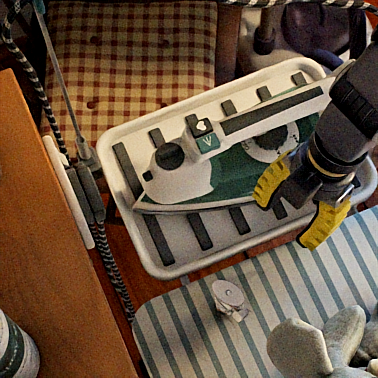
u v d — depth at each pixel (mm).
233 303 946
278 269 1033
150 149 1100
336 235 1045
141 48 1527
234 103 1120
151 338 1008
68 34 1529
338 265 1033
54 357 683
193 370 996
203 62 1523
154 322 1014
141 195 1051
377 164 1319
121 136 1105
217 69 1567
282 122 959
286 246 1043
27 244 712
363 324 952
